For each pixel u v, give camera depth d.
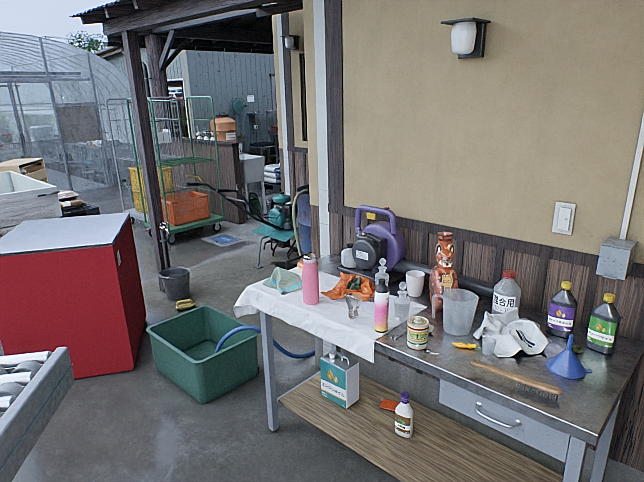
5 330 2.743
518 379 1.392
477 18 1.666
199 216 5.815
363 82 2.212
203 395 2.665
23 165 7.547
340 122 2.363
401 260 2.173
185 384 2.764
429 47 1.938
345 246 2.568
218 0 2.668
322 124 2.460
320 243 2.703
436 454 2.030
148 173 3.858
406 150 2.141
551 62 1.637
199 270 4.714
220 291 4.204
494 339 1.618
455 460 1.995
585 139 1.624
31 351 2.819
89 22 3.593
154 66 6.822
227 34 7.612
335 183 2.493
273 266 4.770
